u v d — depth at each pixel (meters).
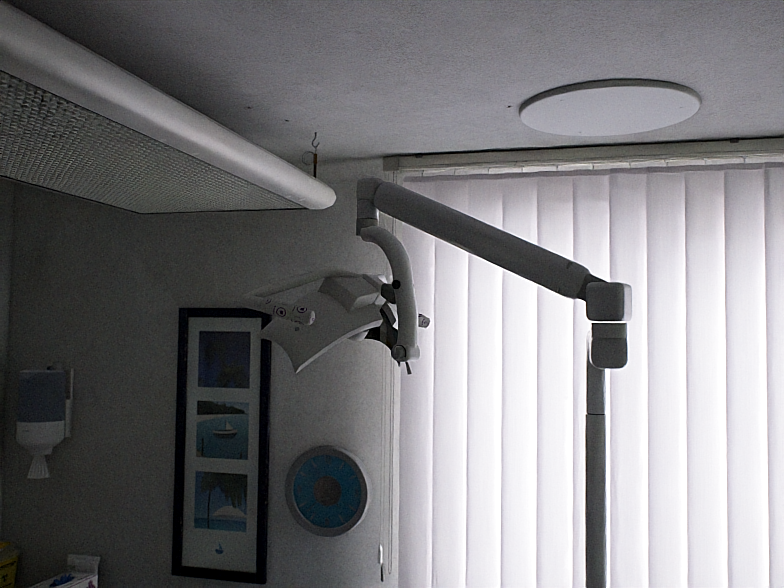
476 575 2.461
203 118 1.569
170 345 2.880
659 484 2.334
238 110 2.093
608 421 2.394
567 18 1.459
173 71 1.785
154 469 2.869
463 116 2.122
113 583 2.887
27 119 1.398
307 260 2.757
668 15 1.439
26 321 3.049
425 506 2.522
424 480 2.527
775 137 2.300
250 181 1.906
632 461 2.364
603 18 1.457
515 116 2.116
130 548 2.877
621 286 1.193
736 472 2.281
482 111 2.072
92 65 1.215
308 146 2.486
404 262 1.421
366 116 2.134
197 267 2.868
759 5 1.391
